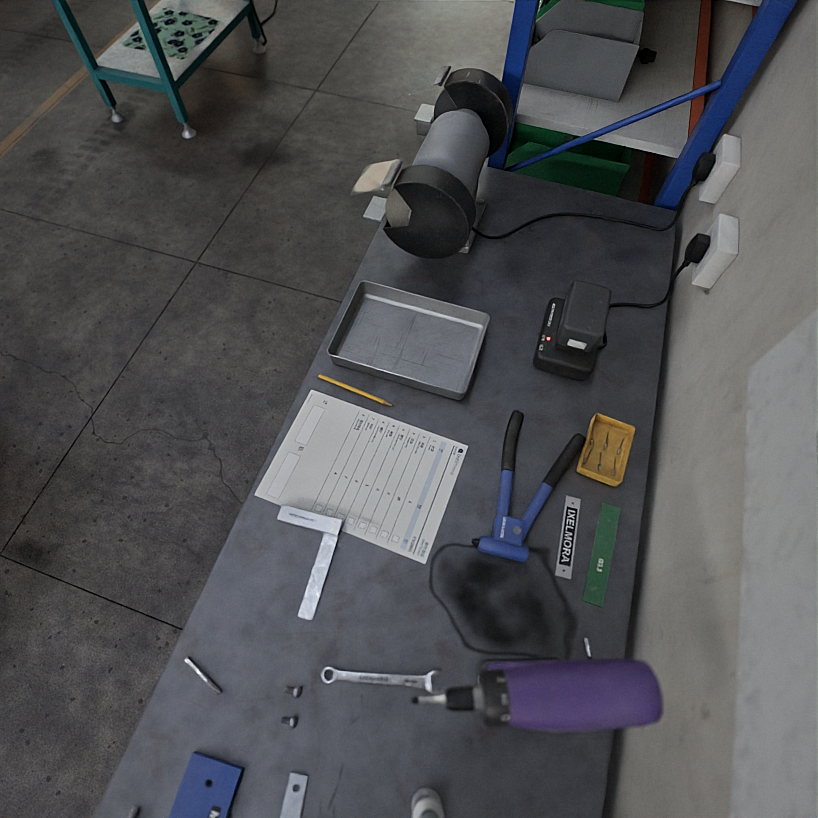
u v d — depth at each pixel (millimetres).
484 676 502
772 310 642
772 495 511
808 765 367
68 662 1460
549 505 823
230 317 2026
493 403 906
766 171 777
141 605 1535
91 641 1487
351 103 2666
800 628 418
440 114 1044
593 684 484
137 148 2490
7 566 1580
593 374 936
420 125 1061
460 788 650
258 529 800
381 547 790
